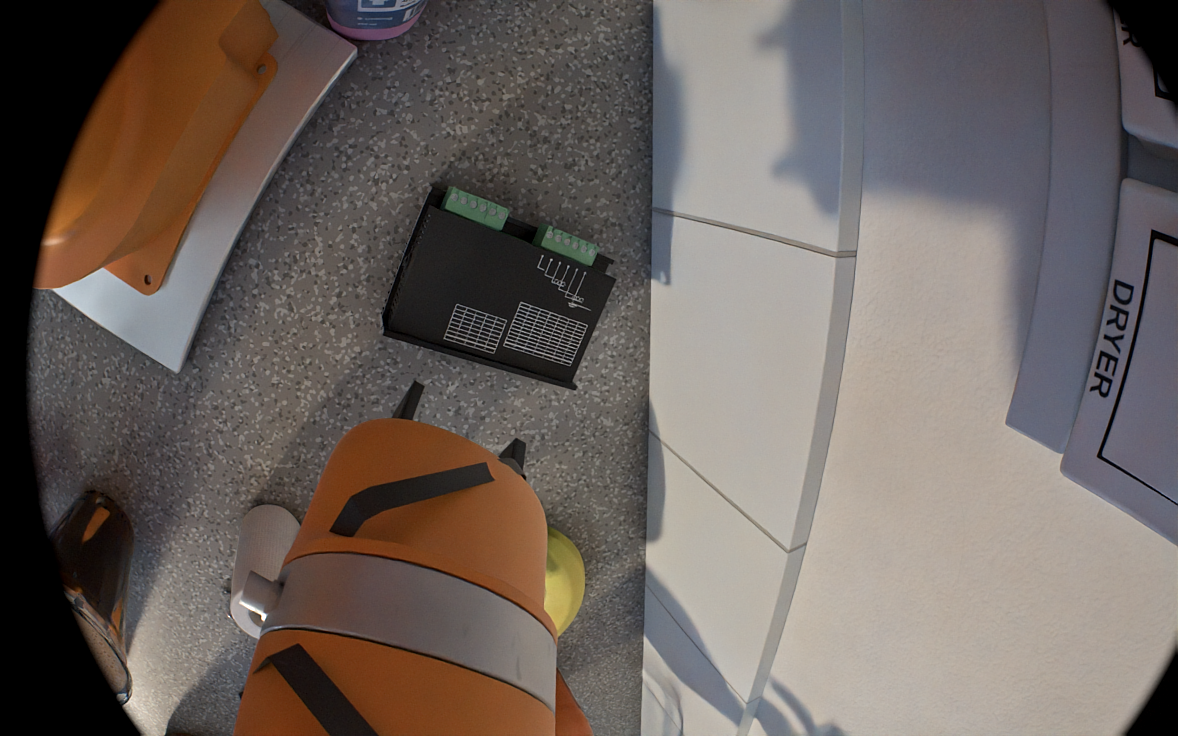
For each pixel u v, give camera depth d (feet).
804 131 0.657
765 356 0.839
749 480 0.936
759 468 0.904
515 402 1.069
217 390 0.763
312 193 0.744
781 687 1.013
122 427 0.666
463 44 0.763
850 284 0.699
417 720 0.253
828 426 0.786
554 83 0.866
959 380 0.575
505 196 0.910
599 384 1.146
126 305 0.581
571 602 1.172
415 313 0.811
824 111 0.616
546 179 0.932
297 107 0.635
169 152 0.395
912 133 0.552
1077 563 0.431
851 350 0.732
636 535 1.362
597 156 0.959
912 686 0.679
